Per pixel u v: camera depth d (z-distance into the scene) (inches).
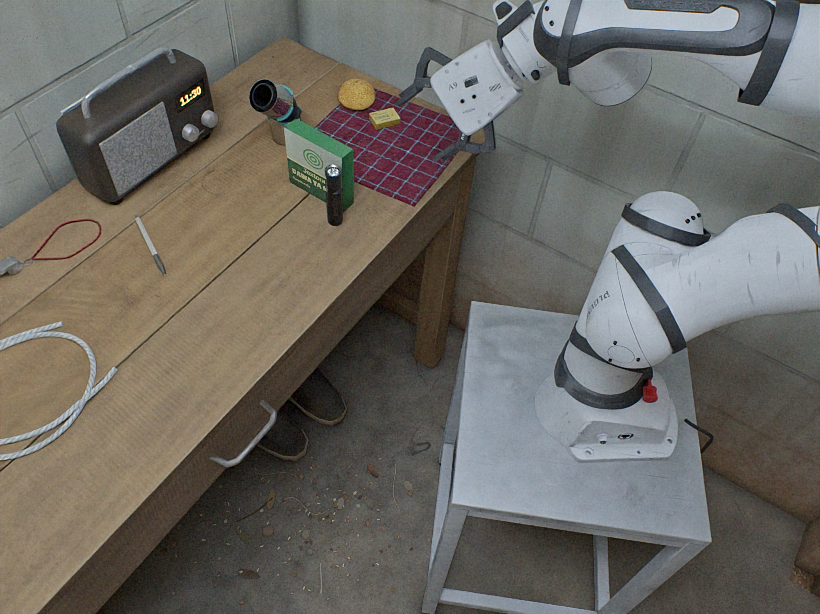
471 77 38.28
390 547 63.76
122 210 46.21
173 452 36.28
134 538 36.89
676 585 63.06
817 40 27.11
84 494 34.72
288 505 65.61
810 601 62.82
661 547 65.06
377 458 68.89
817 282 27.67
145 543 38.22
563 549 64.47
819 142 43.00
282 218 46.81
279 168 49.38
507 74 37.28
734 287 29.43
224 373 39.25
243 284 43.08
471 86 38.47
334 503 65.87
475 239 67.17
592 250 59.54
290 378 44.14
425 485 67.48
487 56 37.66
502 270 67.93
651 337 30.25
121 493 34.85
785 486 65.39
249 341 40.61
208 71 54.91
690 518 40.52
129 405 37.76
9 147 43.39
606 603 54.29
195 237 45.15
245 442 43.02
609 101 35.04
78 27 43.44
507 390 45.00
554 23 31.04
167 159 47.47
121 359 39.48
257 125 52.07
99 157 42.62
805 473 62.75
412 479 67.78
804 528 66.87
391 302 72.07
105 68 46.60
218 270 43.62
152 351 39.87
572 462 42.24
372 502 66.20
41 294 41.92
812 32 27.22
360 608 60.51
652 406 40.93
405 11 54.14
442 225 55.77
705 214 50.94
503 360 46.36
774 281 28.55
